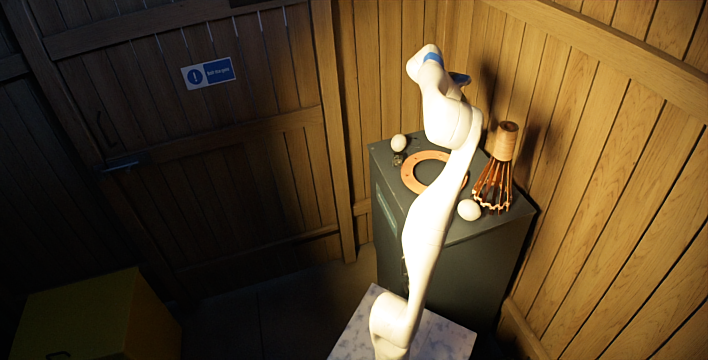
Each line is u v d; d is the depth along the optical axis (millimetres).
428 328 1034
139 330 1484
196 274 1895
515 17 1123
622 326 937
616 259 925
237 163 1606
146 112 1338
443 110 649
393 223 1354
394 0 1458
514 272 1469
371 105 1724
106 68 1196
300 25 1342
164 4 1142
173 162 1499
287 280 2194
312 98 1538
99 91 1232
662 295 791
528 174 1246
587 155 962
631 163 823
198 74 1323
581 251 1058
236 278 2046
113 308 1445
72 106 1207
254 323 1987
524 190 1289
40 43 1052
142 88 1281
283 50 1377
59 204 1485
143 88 1283
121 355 1321
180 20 1174
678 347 756
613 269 942
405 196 1242
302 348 1862
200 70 1317
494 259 1253
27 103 1206
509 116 1282
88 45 1113
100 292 1509
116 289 1520
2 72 1077
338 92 1536
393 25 1522
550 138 1097
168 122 1391
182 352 1869
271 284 2179
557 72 1004
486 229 1105
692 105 609
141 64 1232
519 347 1542
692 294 707
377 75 1640
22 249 1542
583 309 1092
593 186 962
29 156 1318
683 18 617
